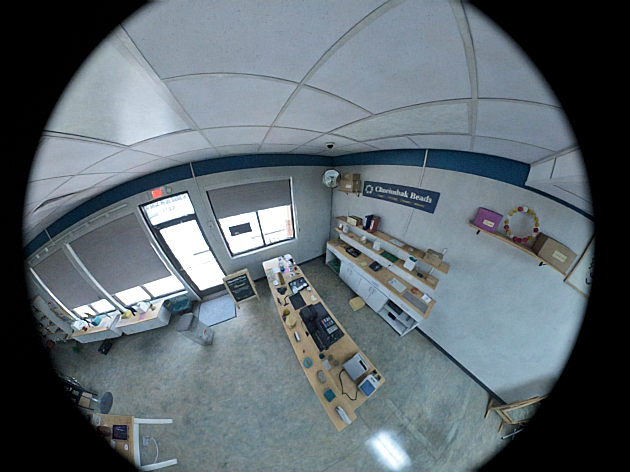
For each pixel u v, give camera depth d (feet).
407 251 4.970
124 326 3.382
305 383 4.118
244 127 2.492
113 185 2.293
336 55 0.670
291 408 3.127
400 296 5.223
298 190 8.360
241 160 5.756
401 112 1.662
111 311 3.530
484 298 2.473
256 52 0.564
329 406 1.788
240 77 0.876
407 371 3.837
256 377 4.226
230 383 3.754
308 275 10.759
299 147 5.468
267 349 5.548
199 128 1.880
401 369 4.012
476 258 2.795
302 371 4.618
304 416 2.835
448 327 3.854
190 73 0.539
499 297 1.926
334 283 9.817
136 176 2.972
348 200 8.579
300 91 1.375
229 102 1.350
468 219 2.892
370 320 6.795
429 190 3.946
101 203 2.206
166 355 3.908
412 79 0.757
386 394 3.202
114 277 3.549
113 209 2.757
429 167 3.651
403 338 5.399
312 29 0.367
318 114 2.198
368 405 2.968
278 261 8.075
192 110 1.205
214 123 1.895
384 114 1.888
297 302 5.396
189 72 0.519
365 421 2.393
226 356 4.909
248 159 5.914
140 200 3.653
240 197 6.770
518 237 1.361
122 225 3.412
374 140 3.822
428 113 1.379
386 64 0.663
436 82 0.630
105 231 2.751
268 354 5.313
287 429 2.327
